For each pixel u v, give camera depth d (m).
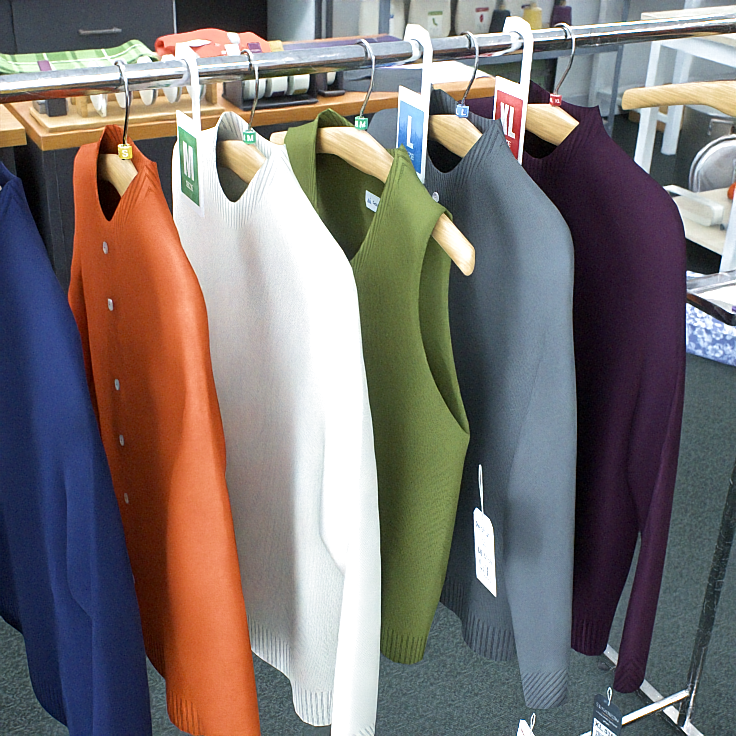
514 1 5.214
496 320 1.233
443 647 2.319
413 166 1.148
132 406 1.153
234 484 1.327
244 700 1.111
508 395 1.229
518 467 1.217
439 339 1.197
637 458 1.297
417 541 1.260
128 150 1.079
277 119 2.592
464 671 2.260
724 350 3.462
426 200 1.109
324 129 1.265
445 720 2.141
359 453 1.057
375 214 1.178
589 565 1.394
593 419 1.338
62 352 0.904
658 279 1.205
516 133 1.282
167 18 4.158
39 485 1.002
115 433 1.254
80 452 0.964
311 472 1.122
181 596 1.071
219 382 1.311
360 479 1.069
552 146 1.373
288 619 1.308
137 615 1.033
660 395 1.258
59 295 0.902
